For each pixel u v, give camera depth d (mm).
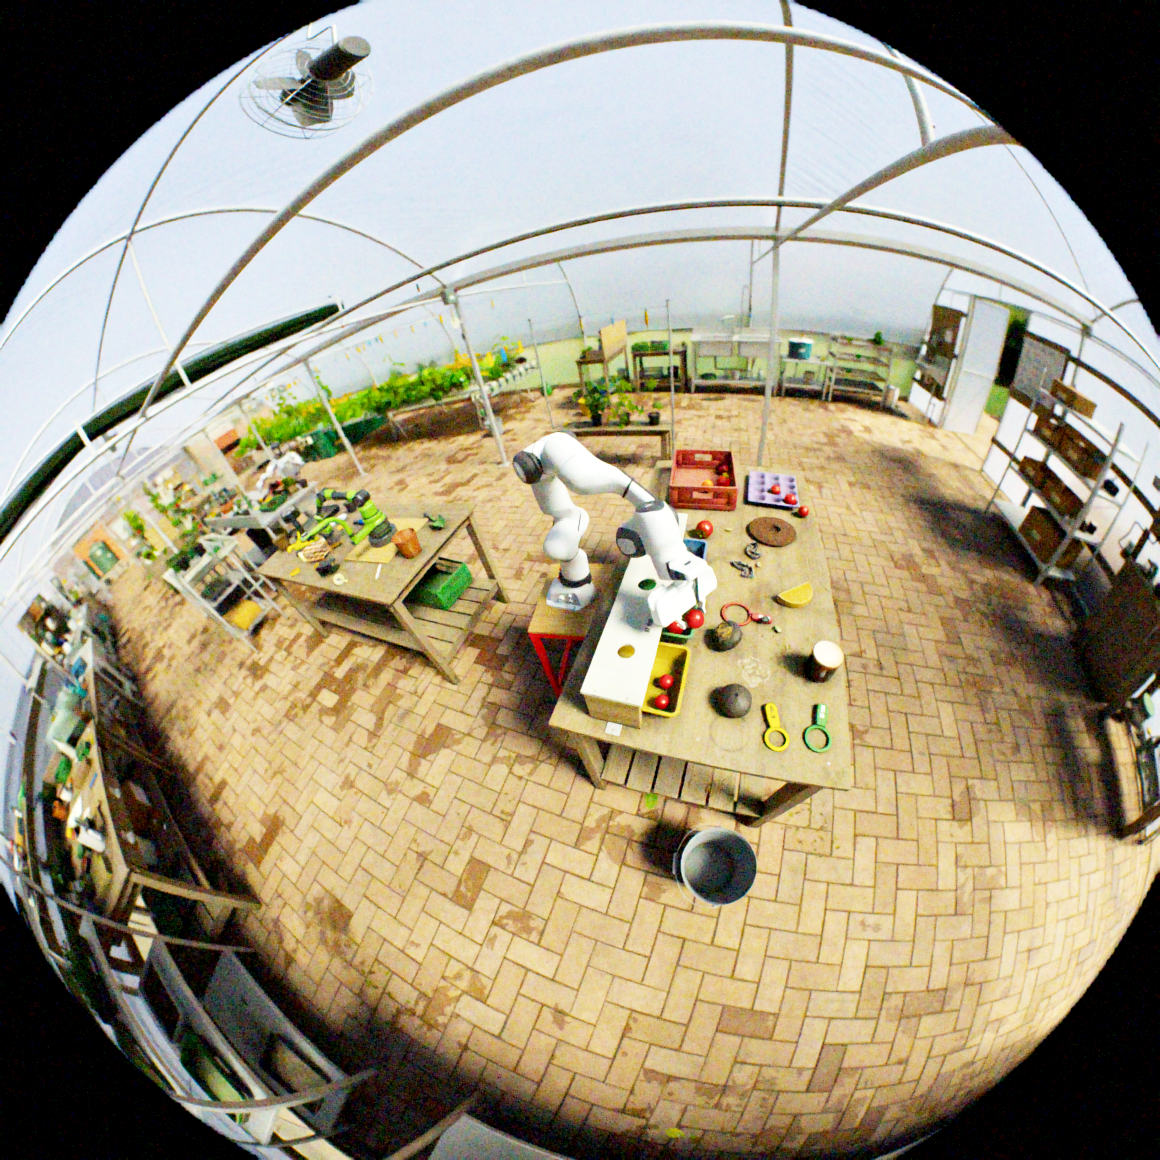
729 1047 710
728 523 1405
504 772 1656
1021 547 1914
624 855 1315
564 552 1190
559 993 959
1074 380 1080
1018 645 1423
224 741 1998
